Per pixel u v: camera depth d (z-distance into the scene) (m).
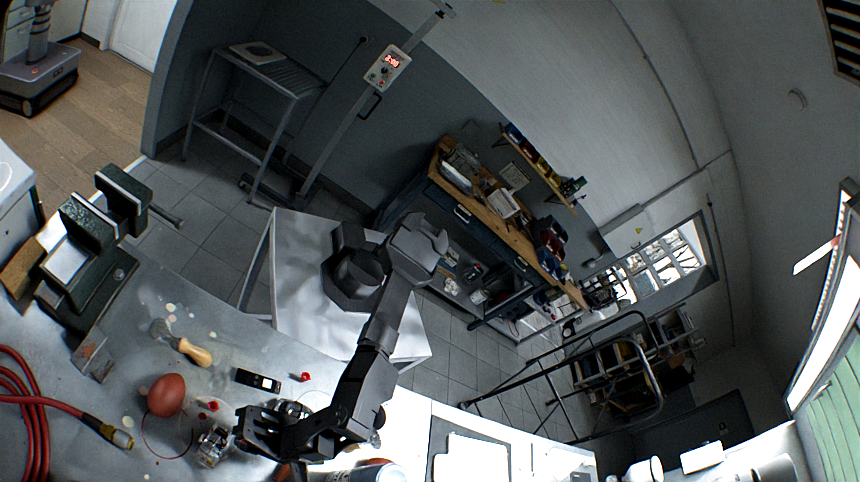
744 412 3.317
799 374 0.530
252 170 1.606
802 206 1.046
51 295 0.157
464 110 1.659
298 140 1.737
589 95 1.521
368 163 1.935
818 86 0.421
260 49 0.981
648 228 2.169
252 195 1.463
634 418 4.695
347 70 1.402
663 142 1.692
